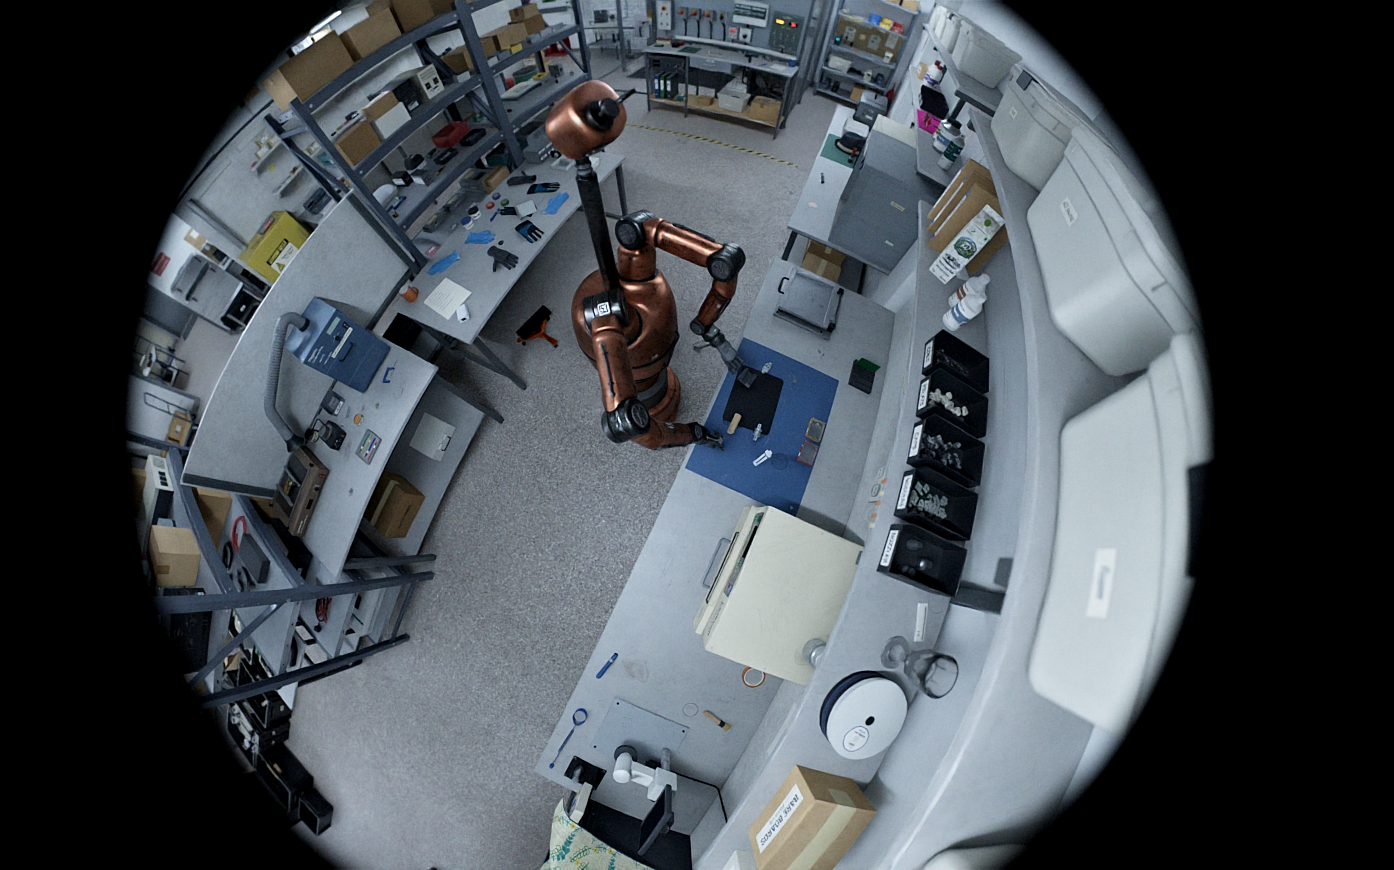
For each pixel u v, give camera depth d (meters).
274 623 0.897
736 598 0.878
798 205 1.643
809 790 0.396
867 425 1.285
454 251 1.730
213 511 0.936
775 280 1.480
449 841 1.329
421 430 1.930
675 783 0.751
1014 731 0.178
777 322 1.414
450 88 1.275
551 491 2.118
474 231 1.781
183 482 0.672
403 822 1.336
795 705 0.862
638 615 1.105
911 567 0.558
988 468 0.652
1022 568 0.228
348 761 1.457
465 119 2.999
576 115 0.421
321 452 1.313
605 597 1.940
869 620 0.554
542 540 2.033
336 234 1.124
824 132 3.327
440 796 1.464
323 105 1.421
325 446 1.321
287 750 1.354
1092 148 0.176
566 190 1.856
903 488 0.610
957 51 0.654
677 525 1.191
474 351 2.410
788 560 0.903
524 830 1.428
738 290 2.525
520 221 1.784
